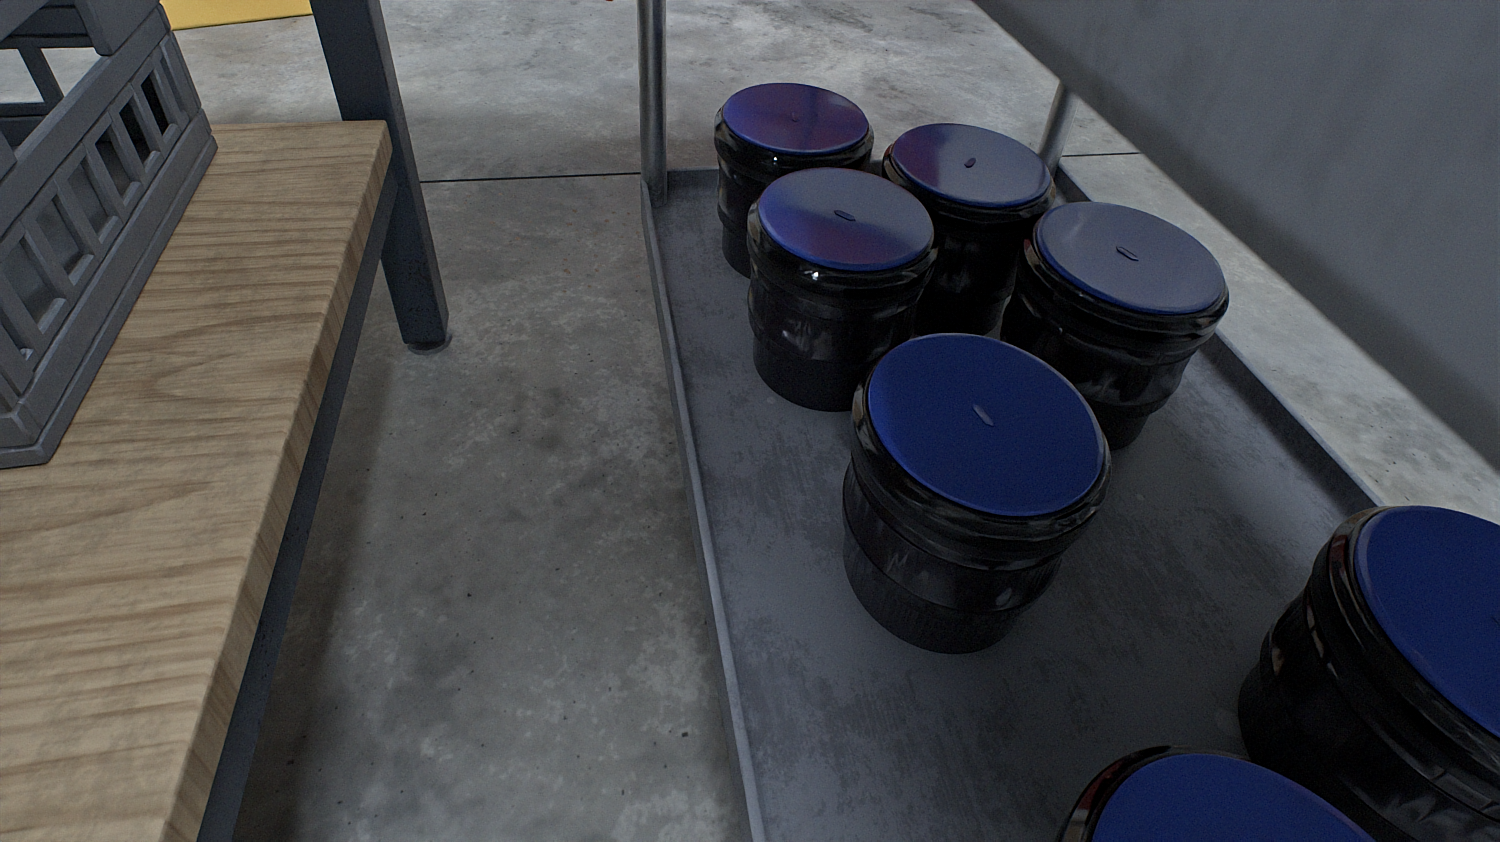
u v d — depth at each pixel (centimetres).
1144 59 6.7
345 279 48.7
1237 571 46.5
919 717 39.0
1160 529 48.5
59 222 47.2
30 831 25.4
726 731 38.5
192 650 30.0
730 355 57.6
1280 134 5.4
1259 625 44.0
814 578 44.4
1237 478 51.9
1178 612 44.3
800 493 48.7
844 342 49.4
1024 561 35.7
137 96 46.7
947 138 59.4
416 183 70.3
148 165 47.4
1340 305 5.2
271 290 45.8
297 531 40.3
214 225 50.2
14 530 33.3
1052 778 37.2
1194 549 47.5
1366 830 33.7
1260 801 25.7
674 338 55.1
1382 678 30.3
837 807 35.7
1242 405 57.1
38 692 28.5
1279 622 38.0
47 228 46.7
